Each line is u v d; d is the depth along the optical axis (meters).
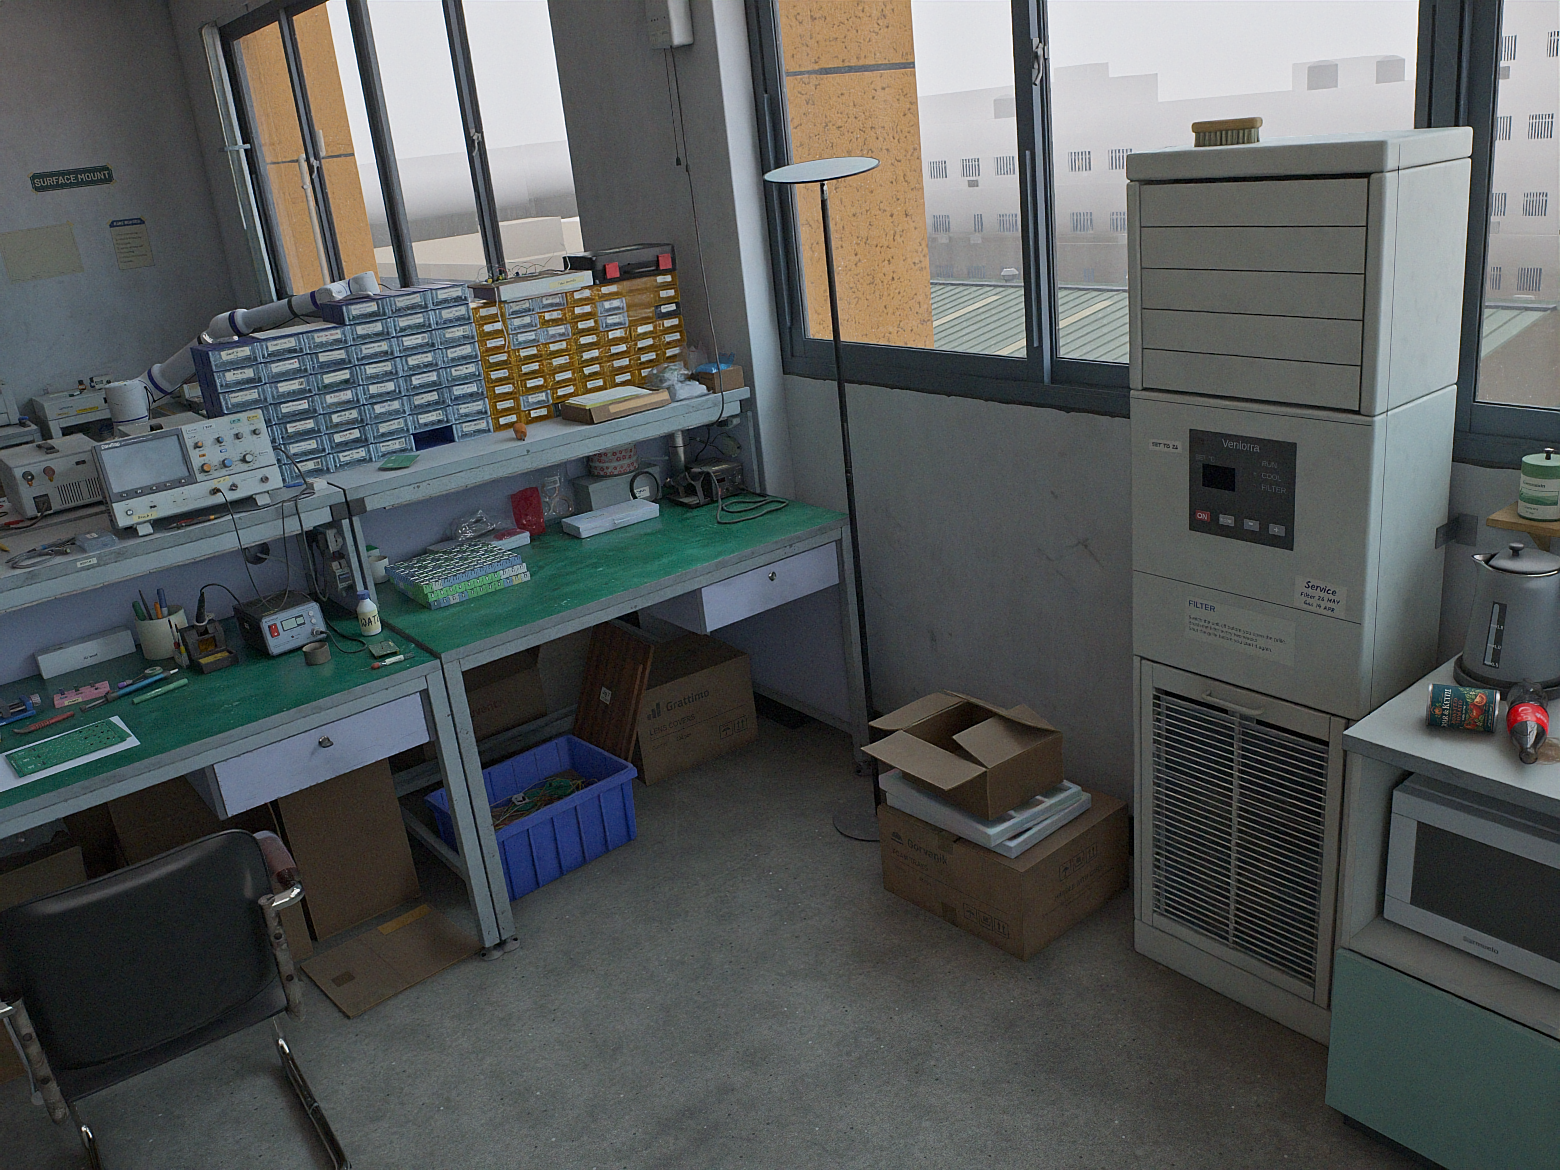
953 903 3.031
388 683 2.803
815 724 4.172
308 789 3.150
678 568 3.265
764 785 3.817
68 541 2.852
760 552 3.385
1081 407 2.980
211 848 2.134
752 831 3.572
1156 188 2.276
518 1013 2.909
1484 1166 2.037
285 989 2.300
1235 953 2.646
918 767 2.911
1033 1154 2.355
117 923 2.056
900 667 3.806
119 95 7.531
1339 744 2.304
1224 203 2.179
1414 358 2.118
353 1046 2.851
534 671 4.137
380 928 3.273
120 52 7.485
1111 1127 2.397
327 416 3.213
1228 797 2.566
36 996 2.053
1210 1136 2.347
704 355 3.945
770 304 3.755
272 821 3.118
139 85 7.587
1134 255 2.350
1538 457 2.142
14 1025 2.025
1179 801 2.676
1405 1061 2.104
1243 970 2.651
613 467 3.781
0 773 2.512
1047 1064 2.577
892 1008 2.794
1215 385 2.300
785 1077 2.622
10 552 2.839
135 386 5.907
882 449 3.582
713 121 3.572
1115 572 3.042
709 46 3.489
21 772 2.497
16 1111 2.738
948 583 3.527
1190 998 2.718
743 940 3.090
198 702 2.765
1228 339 2.251
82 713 2.773
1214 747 2.561
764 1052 2.701
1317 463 2.180
